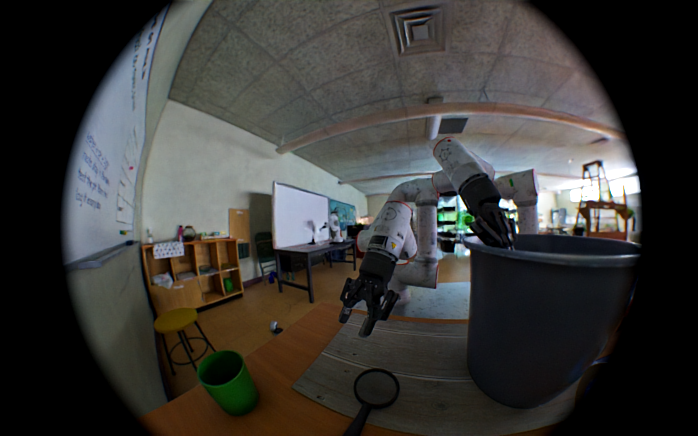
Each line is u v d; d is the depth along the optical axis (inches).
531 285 3.28
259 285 89.44
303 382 7.44
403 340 12.01
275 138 99.41
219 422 2.65
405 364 8.98
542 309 2.68
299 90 56.72
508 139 75.50
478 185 8.26
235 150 76.47
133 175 16.61
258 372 7.58
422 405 5.09
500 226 7.03
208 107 48.63
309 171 154.68
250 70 37.36
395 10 18.05
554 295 2.34
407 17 20.23
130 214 17.34
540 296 2.85
